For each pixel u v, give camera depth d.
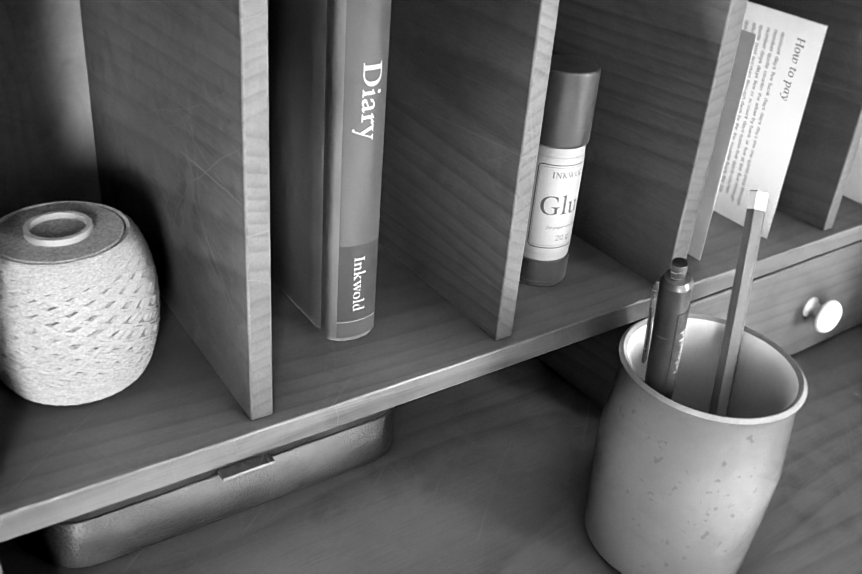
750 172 0.431
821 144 0.434
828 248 0.444
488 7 0.296
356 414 0.304
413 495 0.371
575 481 0.386
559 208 0.357
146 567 0.328
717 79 0.334
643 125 0.368
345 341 0.329
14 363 0.268
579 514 0.368
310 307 0.336
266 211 0.252
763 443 0.298
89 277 0.263
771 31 0.404
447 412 0.421
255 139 0.240
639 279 0.386
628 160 0.379
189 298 0.313
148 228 0.340
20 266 0.258
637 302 0.369
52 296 0.259
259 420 0.286
